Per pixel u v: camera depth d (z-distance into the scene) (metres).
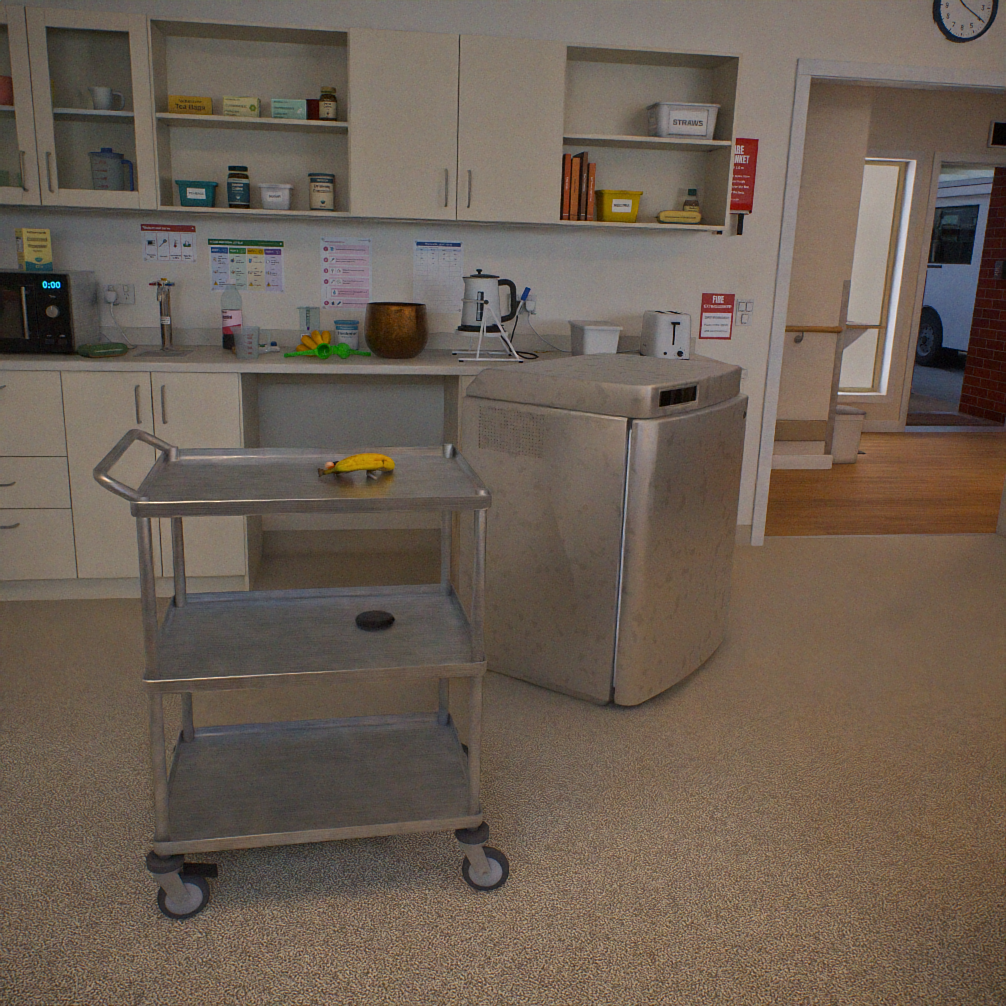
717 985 1.794
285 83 3.750
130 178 3.589
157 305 3.904
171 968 1.794
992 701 2.998
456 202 3.728
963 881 2.119
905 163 7.324
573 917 1.965
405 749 2.276
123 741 2.599
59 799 2.322
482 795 2.395
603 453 2.684
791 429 6.161
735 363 4.323
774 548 4.513
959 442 7.351
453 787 2.122
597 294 4.155
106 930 1.887
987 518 5.166
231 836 1.886
